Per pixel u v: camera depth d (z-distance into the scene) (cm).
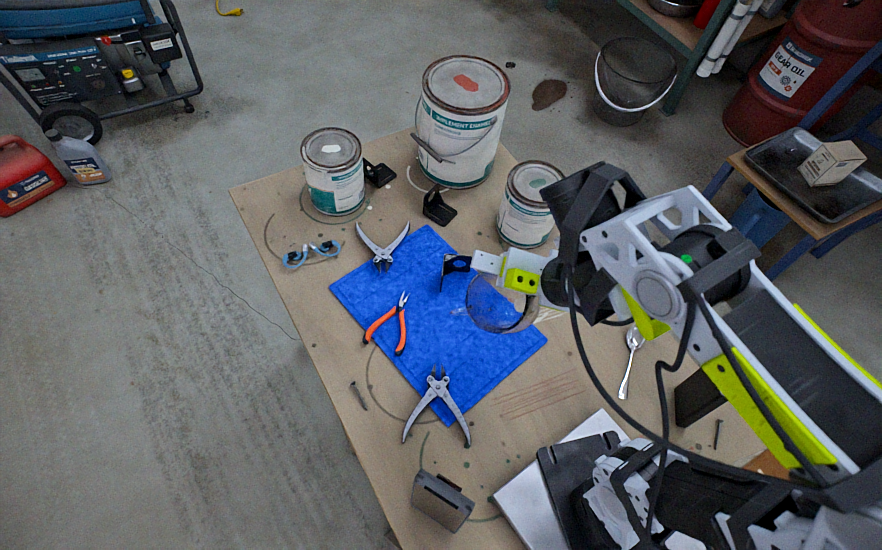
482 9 272.4
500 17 269.5
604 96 217.2
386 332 86.2
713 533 45.6
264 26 252.4
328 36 251.4
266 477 142.9
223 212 190.5
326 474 144.3
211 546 133.2
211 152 206.0
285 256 91.9
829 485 32.1
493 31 262.4
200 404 152.4
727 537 45.0
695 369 86.8
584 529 68.8
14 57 177.7
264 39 247.0
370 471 74.8
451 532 70.9
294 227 97.2
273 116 219.2
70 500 137.2
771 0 223.1
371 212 100.4
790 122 211.8
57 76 184.0
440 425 79.0
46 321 163.3
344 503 140.6
